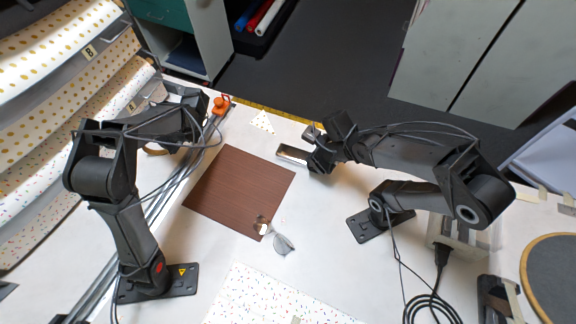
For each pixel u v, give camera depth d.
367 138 0.707
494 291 0.749
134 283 0.714
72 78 0.776
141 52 2.588
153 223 0.868
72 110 0.801
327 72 2.470
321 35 2.705
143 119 0.604
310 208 0.891
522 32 1.672
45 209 0.815
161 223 0.871
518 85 1.899
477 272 0.802
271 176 0.944
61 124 0.788
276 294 0.717
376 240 0.843
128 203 0.557
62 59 0.748
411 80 2.137
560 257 0.798
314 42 2.658
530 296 0.753
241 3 2.693
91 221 0.877
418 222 0.870
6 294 0.790
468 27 1.733
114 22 0.826
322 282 0.788
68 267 0.815
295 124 1.053
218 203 0.898
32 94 0.707
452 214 0.550
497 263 0.815
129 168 0.538
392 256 0.821
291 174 0.947
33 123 0.733
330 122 0.756
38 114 0.736
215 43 2.180
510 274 0.802
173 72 2.469
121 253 0.640
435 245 0.793
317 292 0.776
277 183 0.931
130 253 0.636
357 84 2.399
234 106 1.089
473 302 0.767
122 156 0.515
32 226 0.805
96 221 0.876
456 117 2.221
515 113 2.055
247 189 0.921
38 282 0.802
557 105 2.265
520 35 1.685
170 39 2.397
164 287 0.754
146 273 0.662
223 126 1.049
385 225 0.832
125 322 0.748
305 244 0.837
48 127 0.763
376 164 0.678
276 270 0.803
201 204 0.897
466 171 0.527
